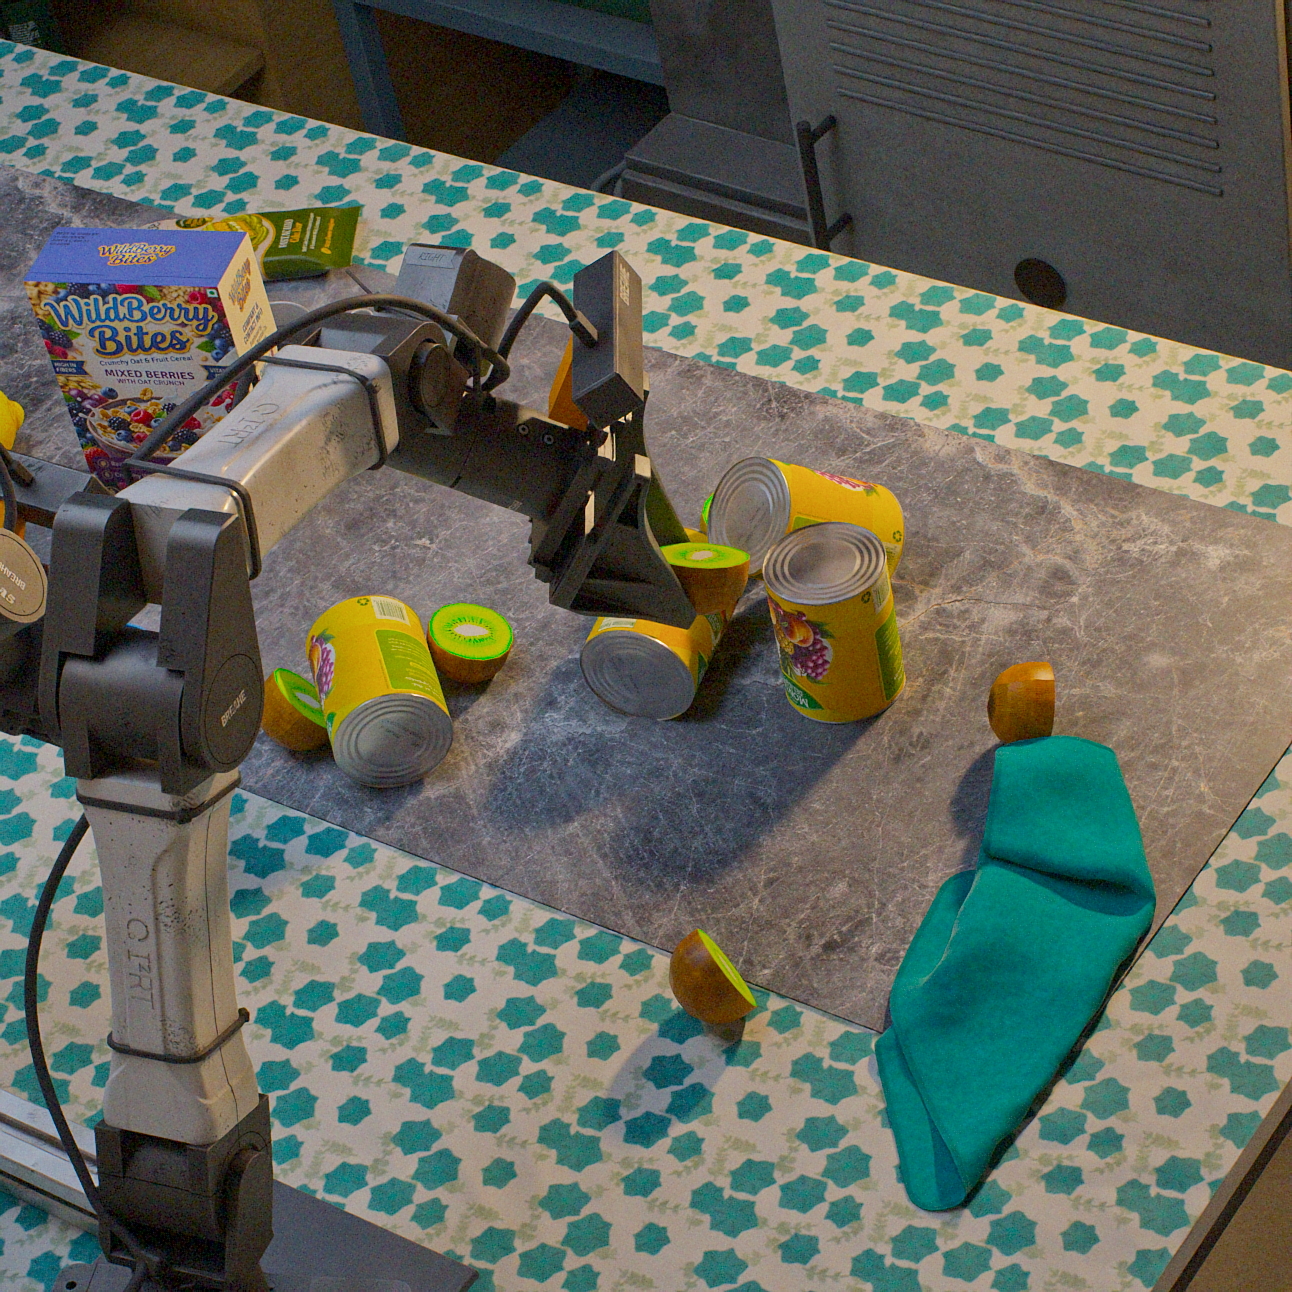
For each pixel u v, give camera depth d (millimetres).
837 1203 1982
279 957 2190
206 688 1718
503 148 4304
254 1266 1856
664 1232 1987
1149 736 2205
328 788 2289
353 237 2704
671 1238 1983
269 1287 1919
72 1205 2049
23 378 2668
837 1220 1973
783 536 2239
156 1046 1803
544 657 2347
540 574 2000
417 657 2273
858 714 2251
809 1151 2012
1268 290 2836
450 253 1969
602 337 1930
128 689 1732
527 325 2615
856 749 2238
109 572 1740
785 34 2982
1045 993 2053
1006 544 2355
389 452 1888
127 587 1758
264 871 2247
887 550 2299
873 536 2227
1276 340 2866
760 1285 1950
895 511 2309
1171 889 2109
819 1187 1992
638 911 2166
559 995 2129
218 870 1798
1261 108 2719
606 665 2267
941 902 2130
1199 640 2259
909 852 2166
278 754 2321
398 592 2419
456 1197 2029
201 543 1710
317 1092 2104
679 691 2262
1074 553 2338
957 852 2159
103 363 2439
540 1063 2092
